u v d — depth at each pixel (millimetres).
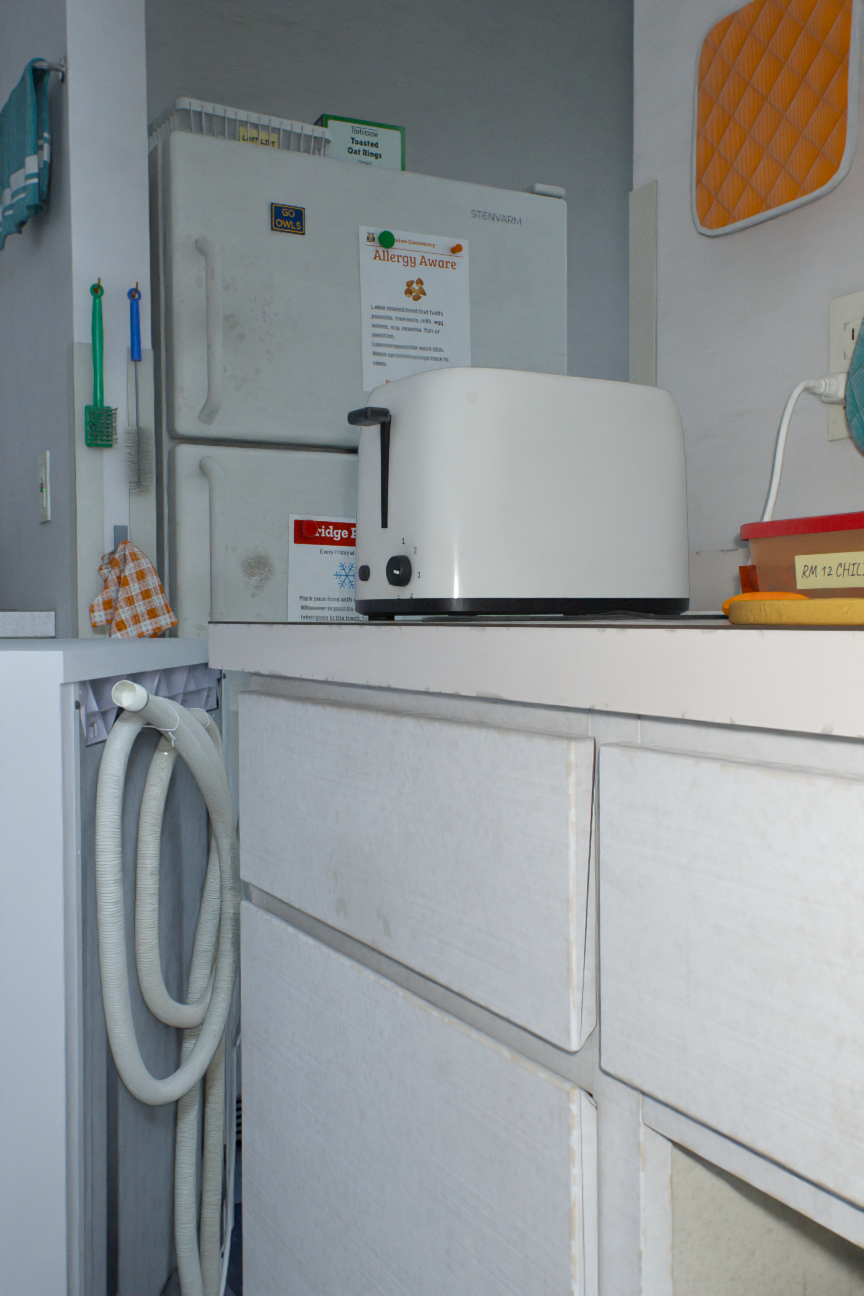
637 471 1026
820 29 995
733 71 1080
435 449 952
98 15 1962
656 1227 612
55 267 2050
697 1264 638
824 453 1054
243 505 2112
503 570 958
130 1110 1316
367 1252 836
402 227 2240
